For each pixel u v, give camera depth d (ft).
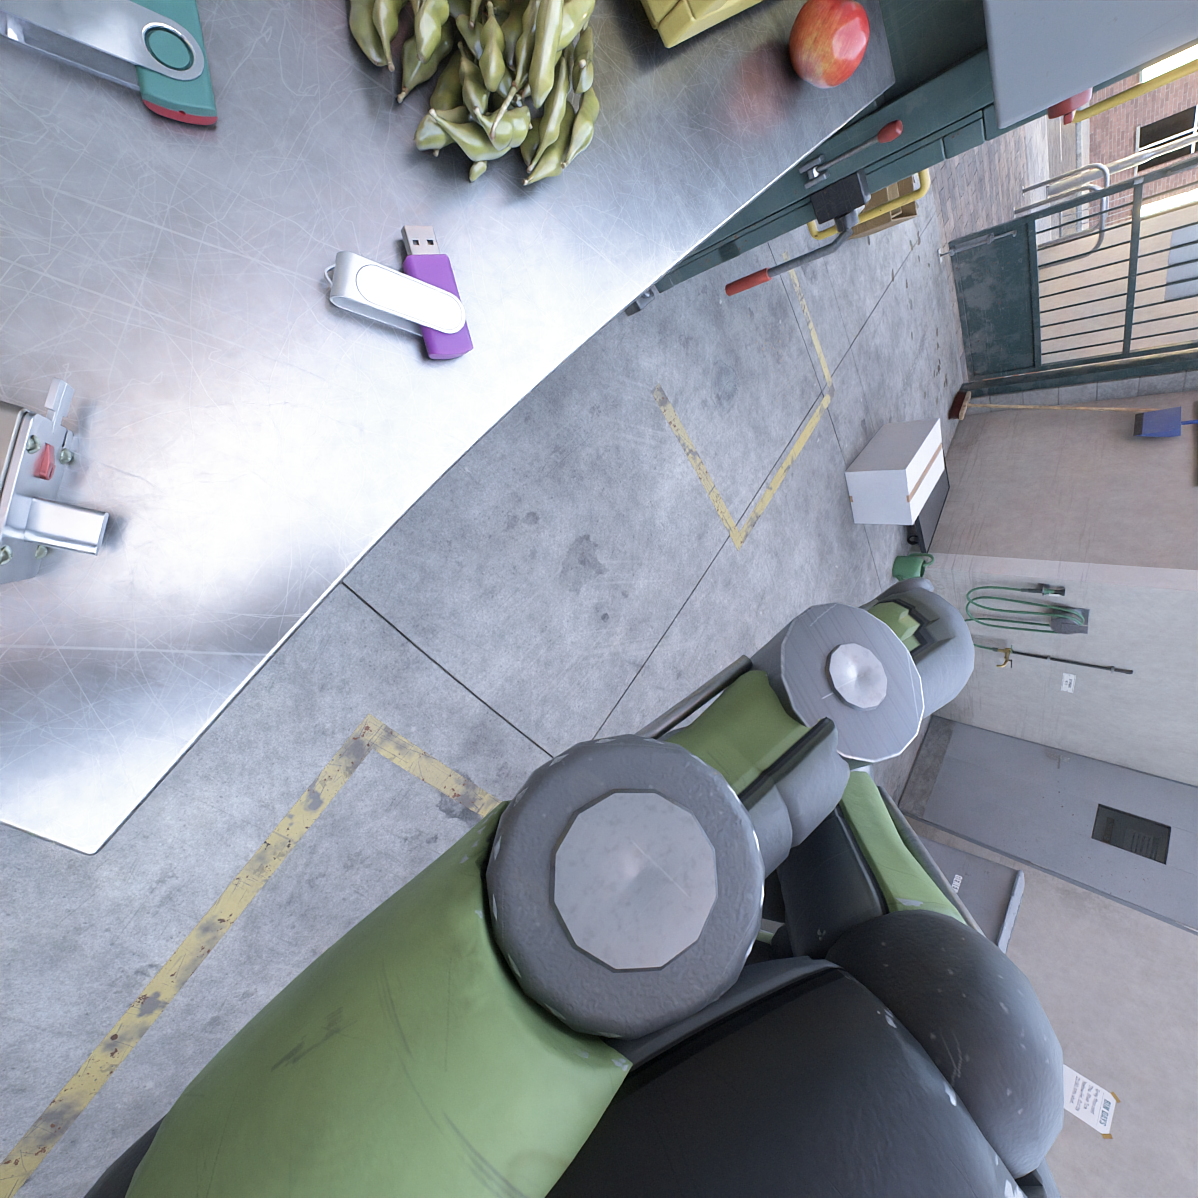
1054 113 1.503
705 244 3.357
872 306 7.477
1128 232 14.623
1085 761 10.348
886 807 0.199
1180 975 7.354
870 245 7.229
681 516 5.004
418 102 0.520
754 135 0.928
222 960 2.770
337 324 0.511
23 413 0.306
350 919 3.303
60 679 0.398
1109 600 7.237
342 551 0.555
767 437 5.843
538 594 4.026
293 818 2.983
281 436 0.494
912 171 2.388
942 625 0.178
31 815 0.392
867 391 7.642
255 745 2.795
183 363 0.427
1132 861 8.738
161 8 0.347
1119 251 14.228
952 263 9.550
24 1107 2.173
